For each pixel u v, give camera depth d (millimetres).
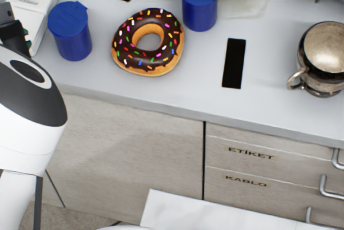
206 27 1144
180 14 1166
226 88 1119
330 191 1373
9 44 811
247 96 1114
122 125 1310
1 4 833
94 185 1659
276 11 1163
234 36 1150
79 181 1658
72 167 1581
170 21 1120
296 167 1302
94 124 1335
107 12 1171
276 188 1418
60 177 1664
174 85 1124
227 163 1359
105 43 1152
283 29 1152
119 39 1112
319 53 1113
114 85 1126
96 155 1479
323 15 1159
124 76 1131
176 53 1108
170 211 1177
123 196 1683
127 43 1109
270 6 1167
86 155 1493
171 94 1119
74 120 1340
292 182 1371
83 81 1130
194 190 1535
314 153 1231
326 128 1092
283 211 1529
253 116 1102
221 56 1138
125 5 1174
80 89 1133
